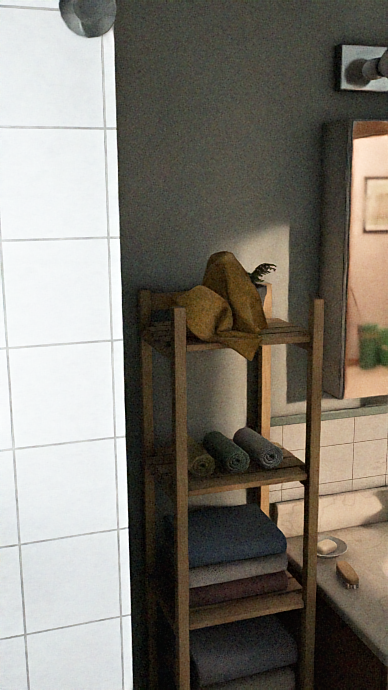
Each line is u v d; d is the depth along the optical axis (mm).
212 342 1563
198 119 1765
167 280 1819
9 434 777
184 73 1733
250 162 1827
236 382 1933
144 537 1910
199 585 1722
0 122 714
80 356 785
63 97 728
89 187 753
